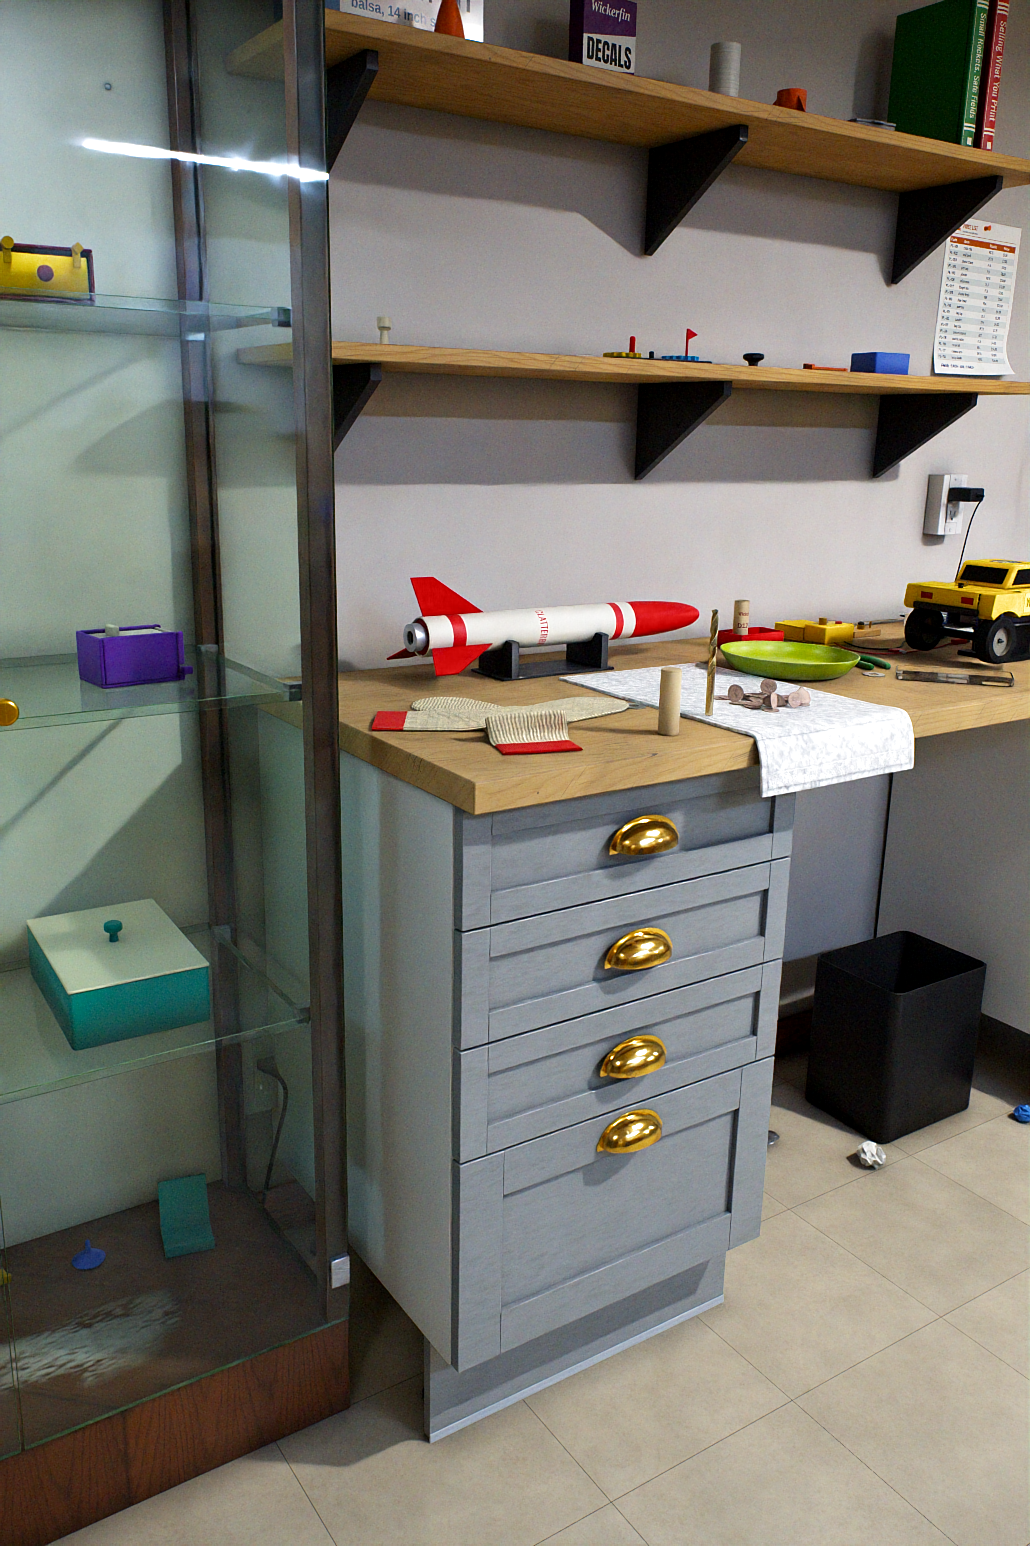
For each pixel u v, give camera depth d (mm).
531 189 1806
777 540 2239
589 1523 1465
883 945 2438
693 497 2108
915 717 1610
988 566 1968
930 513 2429
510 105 1652
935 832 2488
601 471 1990
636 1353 1735
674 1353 1737
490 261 1797
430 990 1412
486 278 1799
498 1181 1449
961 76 1972
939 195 2126
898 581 2444
